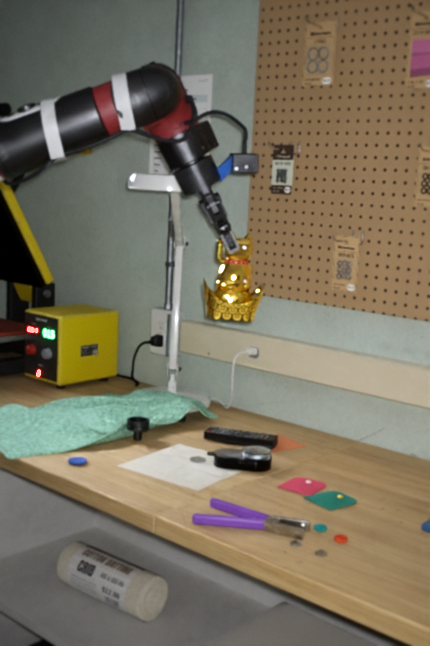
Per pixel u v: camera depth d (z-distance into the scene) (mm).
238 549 1329
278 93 1967
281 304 2055
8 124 1333
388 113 1784
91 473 1636
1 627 2357
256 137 2021
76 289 2565
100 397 2072
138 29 2291
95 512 2558
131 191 2367
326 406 1995
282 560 1296
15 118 1339
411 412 1847
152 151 2297
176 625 2018
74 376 2277
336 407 1976
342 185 1875
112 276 2452
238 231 2124
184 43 2186
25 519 2364
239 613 2089
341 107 1859
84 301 2545
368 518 1480
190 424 2001
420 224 1759
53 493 2426
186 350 2228
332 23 1803
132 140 2345
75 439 1826
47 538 2435
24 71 2635
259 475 1672
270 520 1408
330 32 1809
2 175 1362
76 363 2275
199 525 1413
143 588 1988
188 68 2184
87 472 1640
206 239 2197
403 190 1778
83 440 1822
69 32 2478
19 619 2037
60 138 1330
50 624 1993
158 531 1445
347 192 1868
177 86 1348
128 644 1925
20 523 2353
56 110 1325
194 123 1475
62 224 2581
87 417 1973
